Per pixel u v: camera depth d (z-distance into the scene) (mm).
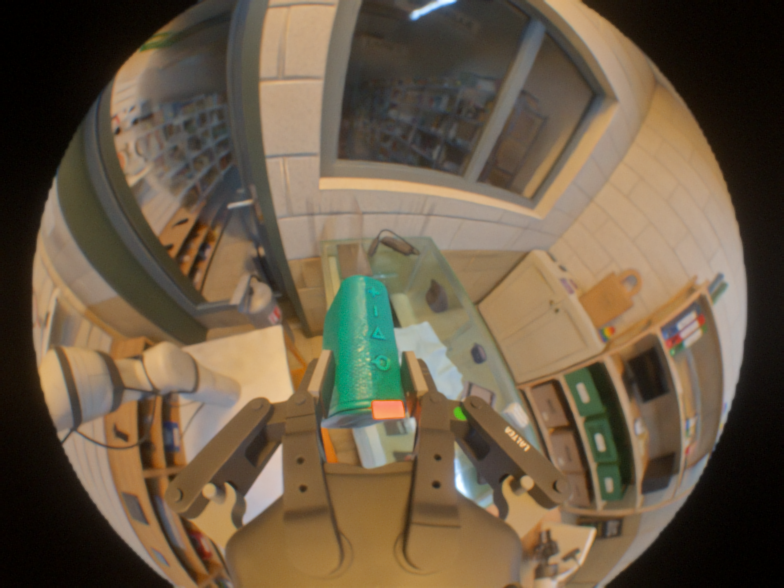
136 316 531
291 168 434
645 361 552
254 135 311
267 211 508
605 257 903
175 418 703
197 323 1046
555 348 1118
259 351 535
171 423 669
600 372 949
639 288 598
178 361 227
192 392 249
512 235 1041
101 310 339
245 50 120
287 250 678
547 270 1122
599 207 853
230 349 509
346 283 162
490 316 1744
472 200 743
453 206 737
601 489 512
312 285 903
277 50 157
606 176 685
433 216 765
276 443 64
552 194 851
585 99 373
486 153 623
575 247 1128
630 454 520
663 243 443
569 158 660
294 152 398
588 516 578
